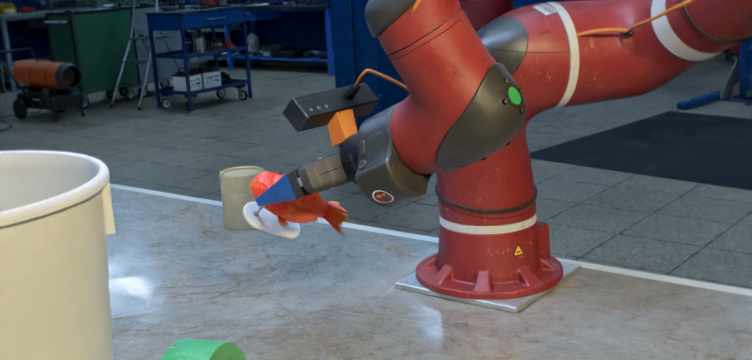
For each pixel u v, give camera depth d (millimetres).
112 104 9194
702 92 8071
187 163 6445
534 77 1137
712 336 1110
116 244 1619
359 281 1366
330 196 5344
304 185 1000
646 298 1239
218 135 7410
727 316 1165
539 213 4766
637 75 1167
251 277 1411
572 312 1207
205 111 8632
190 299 1334
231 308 1290
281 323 1227
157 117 8451
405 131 934
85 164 939
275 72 11249
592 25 1146
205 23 8621
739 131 6401
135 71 9524
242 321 1242
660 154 5869
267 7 10990
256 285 1375
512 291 1240
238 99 9254
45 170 984
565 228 4492
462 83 877
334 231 1620
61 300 807
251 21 11931
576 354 1084
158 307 1310
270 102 8943
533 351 1098
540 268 1312
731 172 5330
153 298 1347
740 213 4565
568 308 1220
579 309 1215
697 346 1086
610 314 1193
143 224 1734
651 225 4460
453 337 1151
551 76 1138
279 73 11130
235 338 1187
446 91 881
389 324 1203
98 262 860
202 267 1471
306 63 11600
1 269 755
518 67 1132
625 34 1136
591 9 1162
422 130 919
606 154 5956
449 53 871
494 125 884
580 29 1140
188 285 1392
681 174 5352
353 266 1433
